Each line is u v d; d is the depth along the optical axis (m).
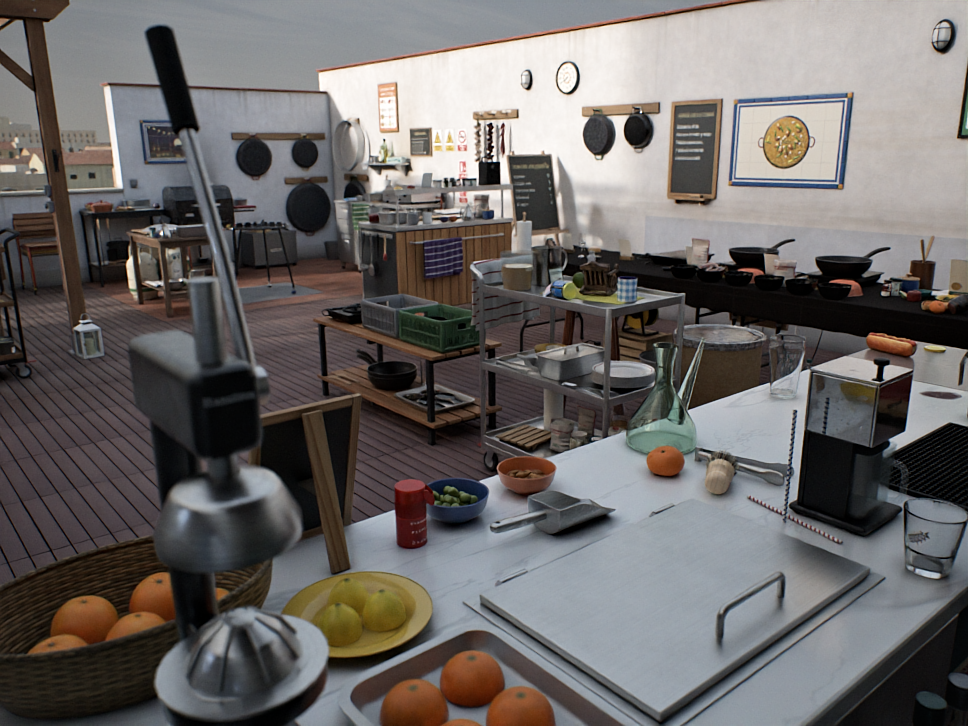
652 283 4.975
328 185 11.490
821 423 1.299
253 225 8.630
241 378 0.571
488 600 1.077
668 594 1.085
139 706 0.902
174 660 0.652
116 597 1.061
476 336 4.348
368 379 5.011
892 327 3.873
